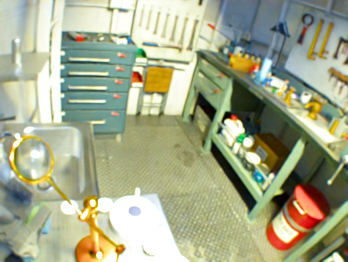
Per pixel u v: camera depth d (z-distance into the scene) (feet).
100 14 5.876
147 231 1.387
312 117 4.124
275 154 5.549
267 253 4.454
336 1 4.064
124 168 5.976
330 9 4.262
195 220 5.024
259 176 5.290
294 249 4.586
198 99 9.086
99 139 6.734
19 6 2.244
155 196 1.751
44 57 1.797
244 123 6.700
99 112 5.997
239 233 4.893
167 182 5.899
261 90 4.923
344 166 2.865
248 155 5.486
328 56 4.536
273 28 4.778
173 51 7.094
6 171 1.685
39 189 2.091
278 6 6.250
